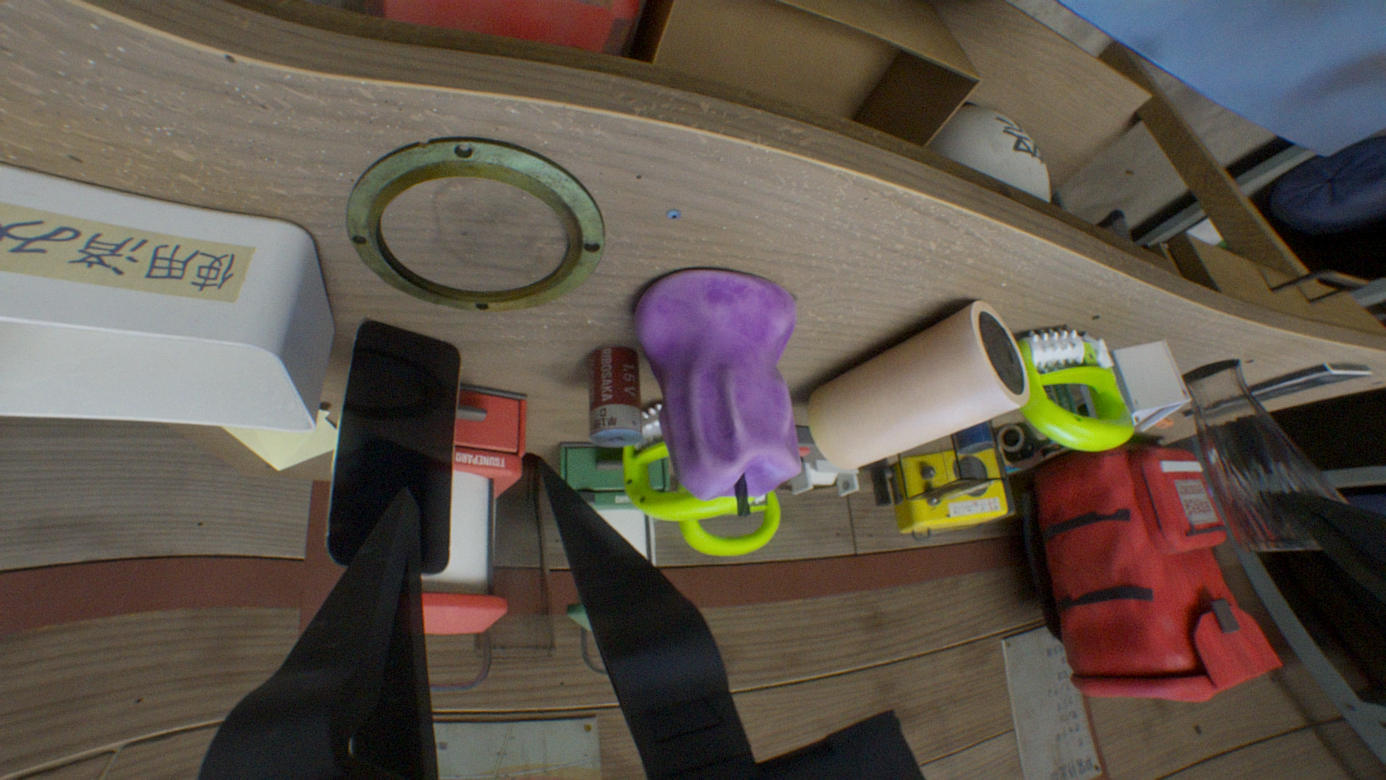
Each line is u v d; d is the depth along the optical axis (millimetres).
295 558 557
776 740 674
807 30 745
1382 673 1267
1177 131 818
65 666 450
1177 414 687
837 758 85
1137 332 410
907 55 764
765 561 785
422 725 112
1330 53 307
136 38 141
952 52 628
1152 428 747
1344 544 293
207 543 520
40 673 445
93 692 448
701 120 211
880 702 748
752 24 733
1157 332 413
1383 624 1249
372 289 274
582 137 204
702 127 209
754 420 271
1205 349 460
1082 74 813
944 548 902
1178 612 633
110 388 235
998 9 707
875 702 745
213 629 491
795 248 284
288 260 207
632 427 344
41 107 160
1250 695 1073
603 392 348
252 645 499
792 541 809
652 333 300
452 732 540
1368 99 345
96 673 453
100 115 161
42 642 452
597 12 547
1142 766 874
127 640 466
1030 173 758
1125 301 357
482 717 564
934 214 263
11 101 159
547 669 617
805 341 382
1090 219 1471
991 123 783
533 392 418
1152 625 630
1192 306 371
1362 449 1288
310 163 188
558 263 277
